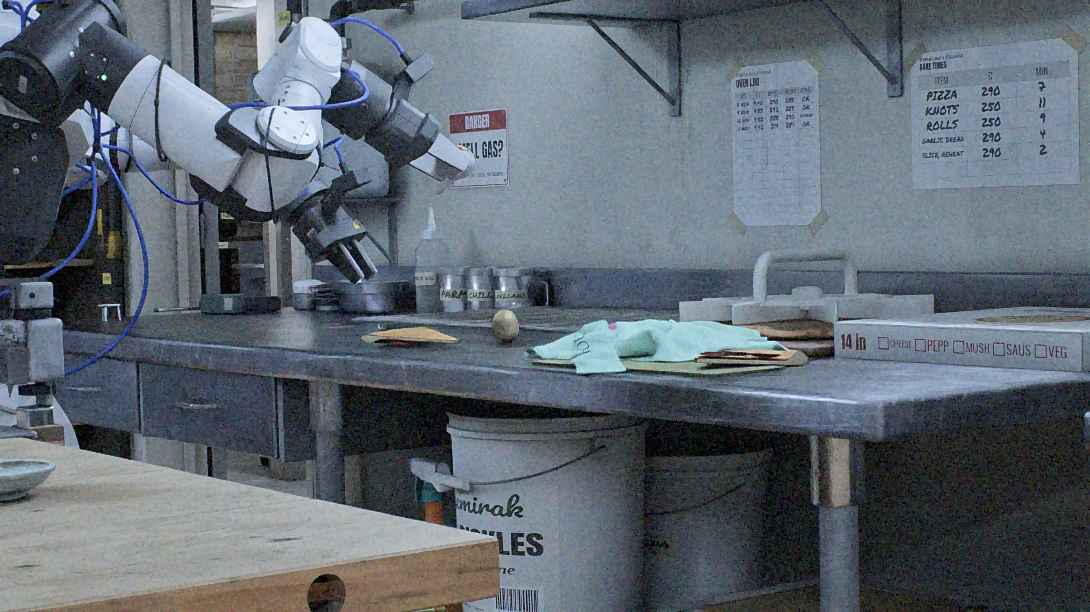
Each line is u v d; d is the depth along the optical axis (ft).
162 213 16.190
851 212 9.406
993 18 8.626
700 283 10.140
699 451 9.247
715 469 9.056
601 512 8.386
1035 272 8.365
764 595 8.594
